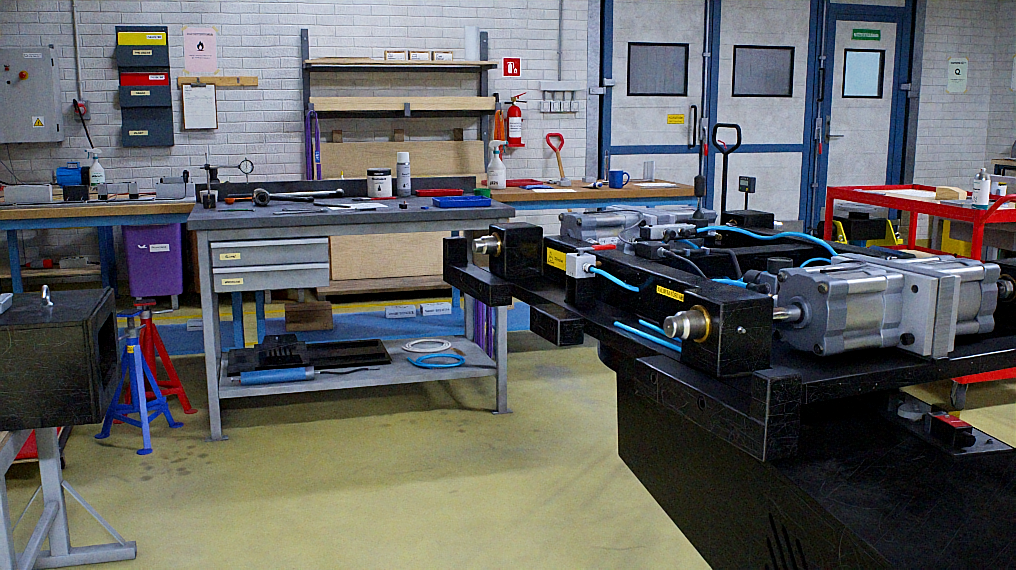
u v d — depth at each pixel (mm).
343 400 4047
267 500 3021
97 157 5705
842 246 1778
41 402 2037
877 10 7514
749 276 1557
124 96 5972
